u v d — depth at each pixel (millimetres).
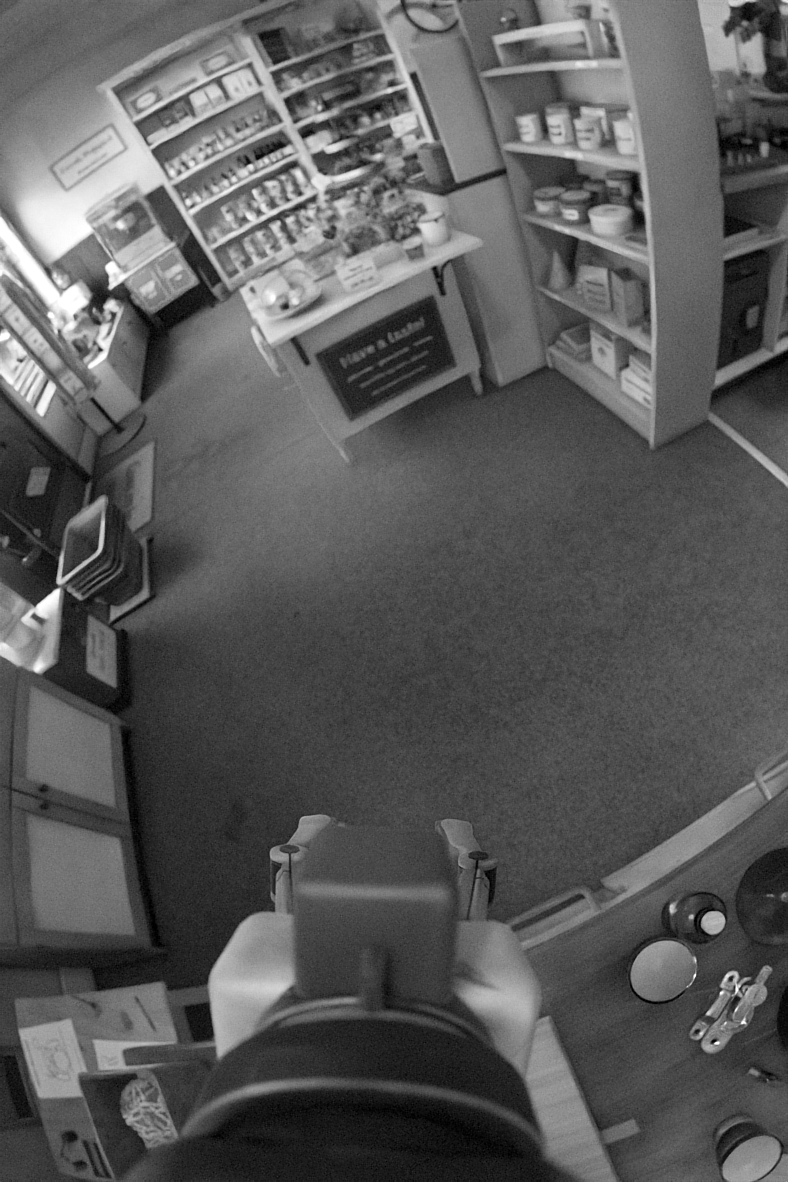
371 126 3535
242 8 2429
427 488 1905
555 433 1827
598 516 1567
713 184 881
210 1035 1065
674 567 1373
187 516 2406
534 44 881
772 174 864
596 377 1748
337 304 1310
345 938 55
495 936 74
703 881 308
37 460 2473
